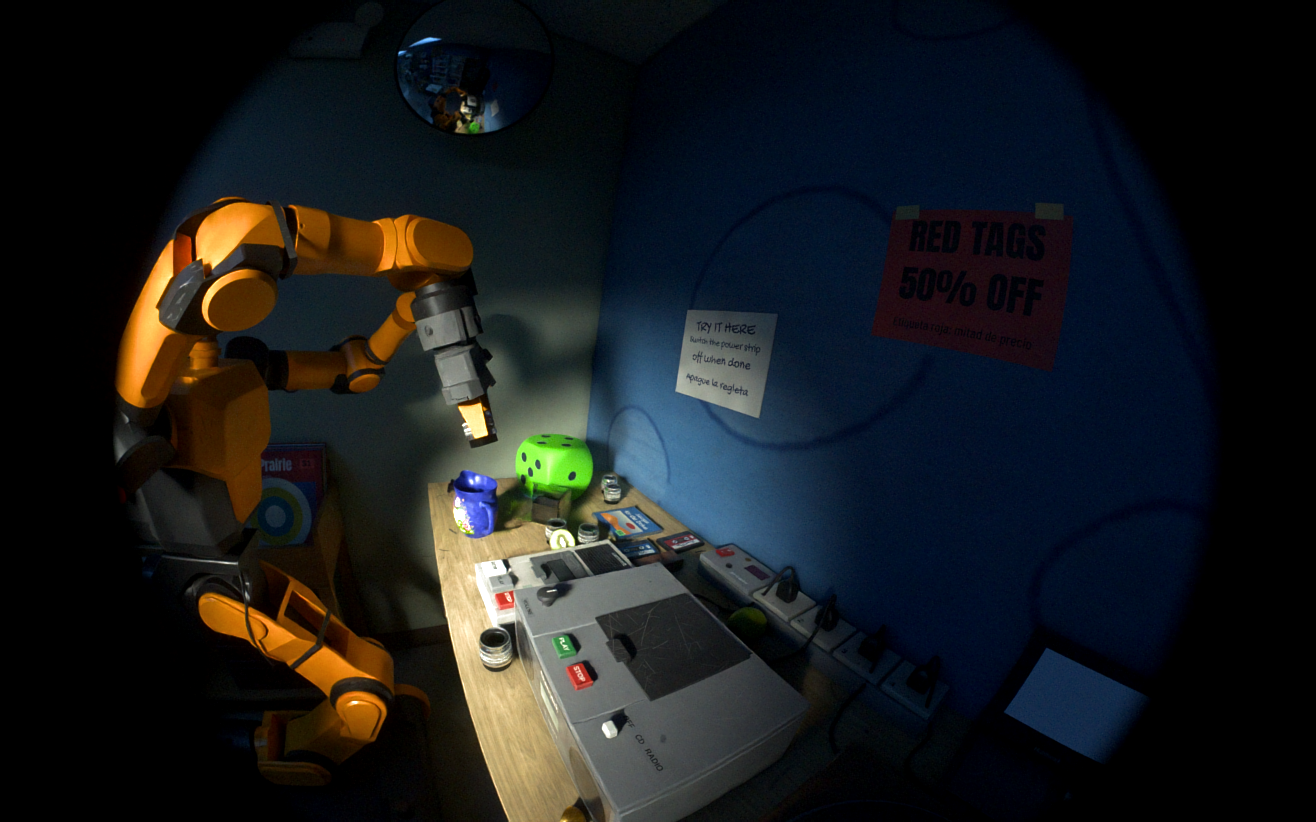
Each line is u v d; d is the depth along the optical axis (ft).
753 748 1.026
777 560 2.489
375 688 1.930
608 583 1.757
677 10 2.784
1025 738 1.046
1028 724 1.060
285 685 2.521
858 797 0.891
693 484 3.214
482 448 4.282
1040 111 1.022
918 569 1.723
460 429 4.081
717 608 2.190
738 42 2.527
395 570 3.979
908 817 0.751
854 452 2.043
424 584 4.229
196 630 2.421
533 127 3.535
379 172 2.857
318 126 2.319
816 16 1.881
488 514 2.407
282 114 2.028
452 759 2.950
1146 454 0.898
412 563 4.089
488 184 3.502
